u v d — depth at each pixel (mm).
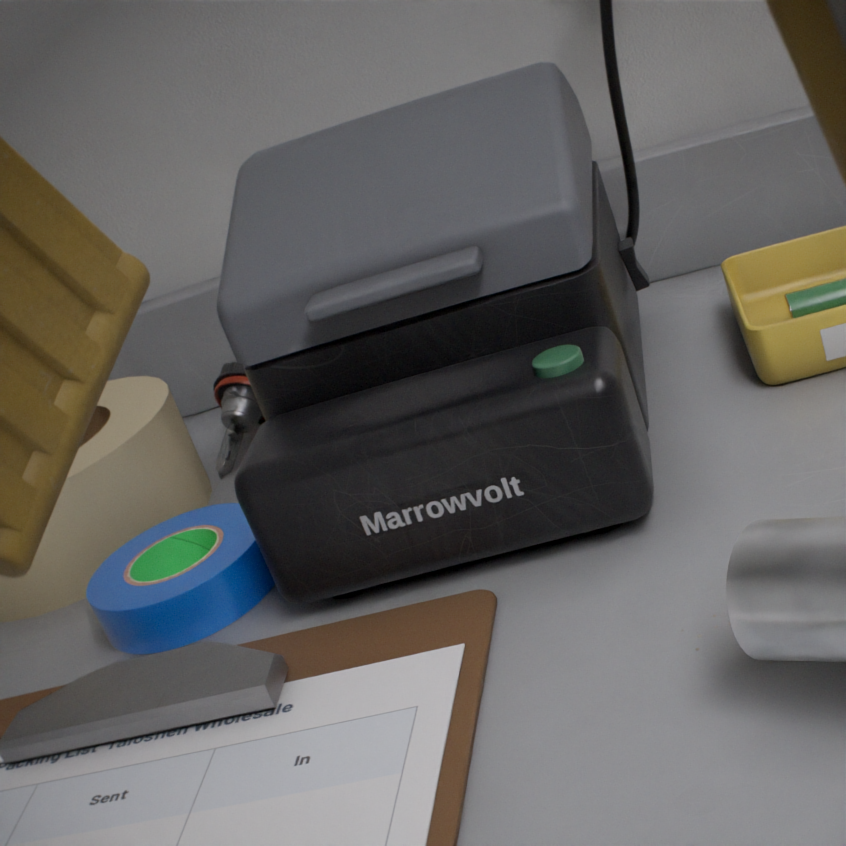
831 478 448
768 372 514
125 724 426
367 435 440
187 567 527
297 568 458
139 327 674
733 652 382
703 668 380
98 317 91
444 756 376
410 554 454
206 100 638
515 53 626
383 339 471
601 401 426
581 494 442
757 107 635
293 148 519
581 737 370
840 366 513
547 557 459
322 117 642
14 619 548
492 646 422
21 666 510
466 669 410
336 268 460
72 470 533
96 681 452
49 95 637
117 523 543
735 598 336
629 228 612
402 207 470
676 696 373
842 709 347
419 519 447
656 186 634
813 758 334
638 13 614
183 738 422
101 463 534
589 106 637
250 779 392
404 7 615
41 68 630
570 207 448
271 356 474
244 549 489
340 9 616
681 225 643
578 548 458
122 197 663
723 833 321
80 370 89
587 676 394
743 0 610
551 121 478
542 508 445
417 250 455
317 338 471
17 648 525
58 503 528
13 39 622
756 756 341
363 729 397
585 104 637
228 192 661
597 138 645
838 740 337
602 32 546
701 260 651
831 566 321
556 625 422
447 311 466
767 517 439
